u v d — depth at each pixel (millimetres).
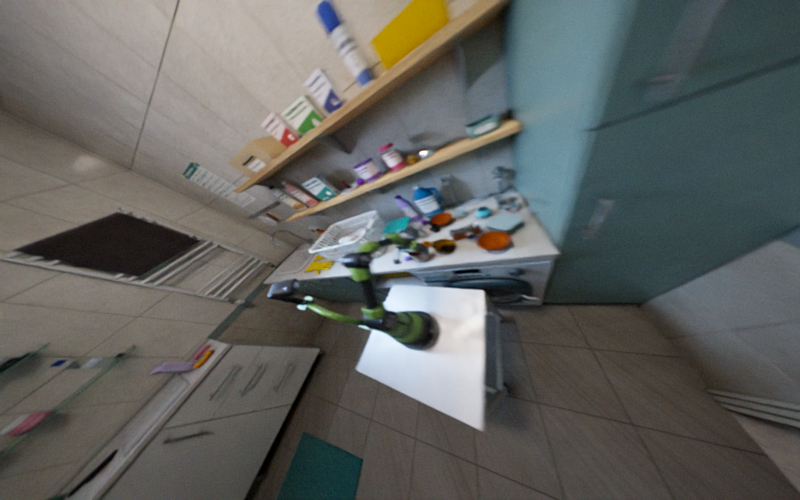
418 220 1066
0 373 672
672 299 717
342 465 967
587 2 201
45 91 744
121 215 993
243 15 496
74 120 850
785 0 156
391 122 696
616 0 173
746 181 298
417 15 377
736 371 568
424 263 759
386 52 433
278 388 1215
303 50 544
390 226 901
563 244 518
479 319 614
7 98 791
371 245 486
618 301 899
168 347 1067
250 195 1198
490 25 462
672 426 651
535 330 1048
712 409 642
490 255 635
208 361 1003
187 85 664
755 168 278
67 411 799
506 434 805
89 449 817
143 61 615
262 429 1096
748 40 176
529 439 767
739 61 188
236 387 1047
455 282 864
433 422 942
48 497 726
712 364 636
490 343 1099
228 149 894
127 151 983
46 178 890
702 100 218
